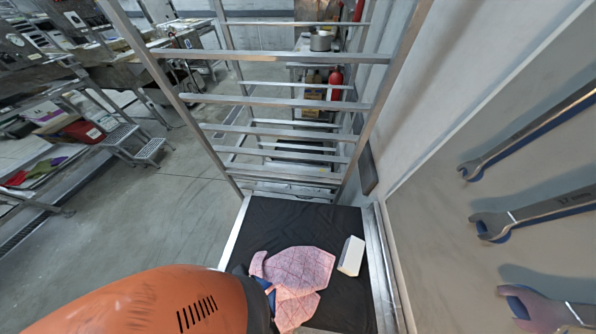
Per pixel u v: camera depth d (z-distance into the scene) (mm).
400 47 306
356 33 1209
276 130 586
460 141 252
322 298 436
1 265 1272
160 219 1497
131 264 1262
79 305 73
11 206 1611
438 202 283
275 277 400
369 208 574
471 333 210
